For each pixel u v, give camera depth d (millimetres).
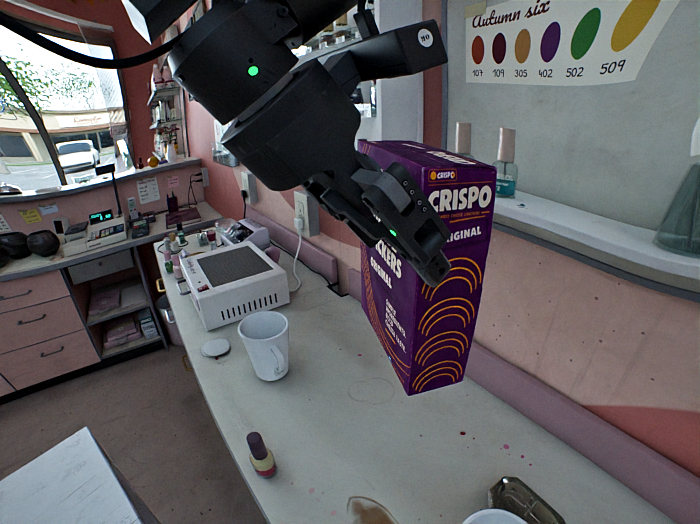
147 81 2930
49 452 392
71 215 1659
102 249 1465
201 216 1846
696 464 316
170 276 953
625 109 270
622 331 336
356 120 180
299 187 960
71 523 321
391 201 166
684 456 321
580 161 322
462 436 453
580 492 349
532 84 338
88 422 1354
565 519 325
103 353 1671
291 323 738
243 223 1144
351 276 807
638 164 274
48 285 1347
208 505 1050
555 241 381
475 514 254
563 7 286
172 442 1305
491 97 393
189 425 1409
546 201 364
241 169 1366
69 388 1547
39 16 2386
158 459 1213
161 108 2229
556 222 293
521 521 245
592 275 358
